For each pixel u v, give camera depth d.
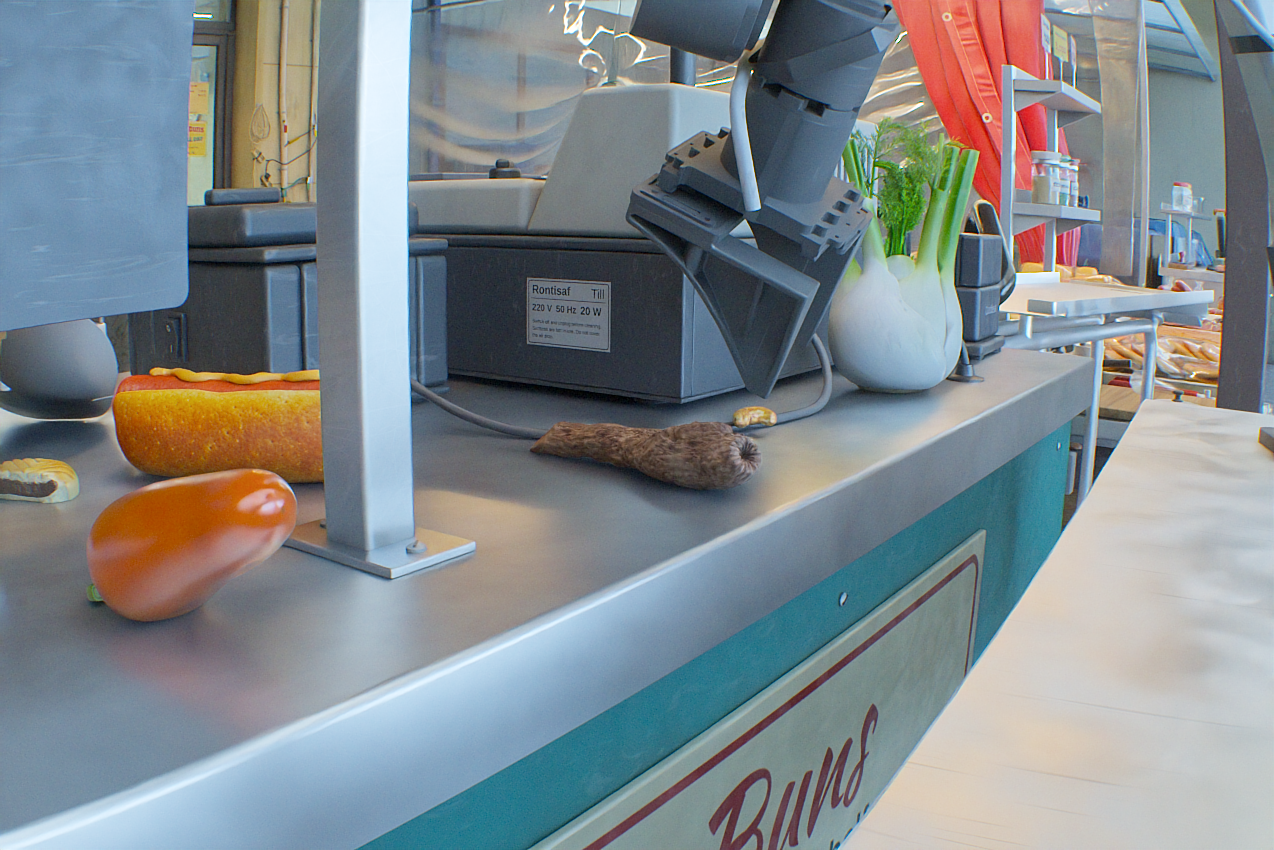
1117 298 1.477
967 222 1.355
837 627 0.605
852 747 0.638
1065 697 0.317
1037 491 0.952
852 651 0.613
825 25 0.486
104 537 0.317
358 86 0.371
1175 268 4.792
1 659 0.293
